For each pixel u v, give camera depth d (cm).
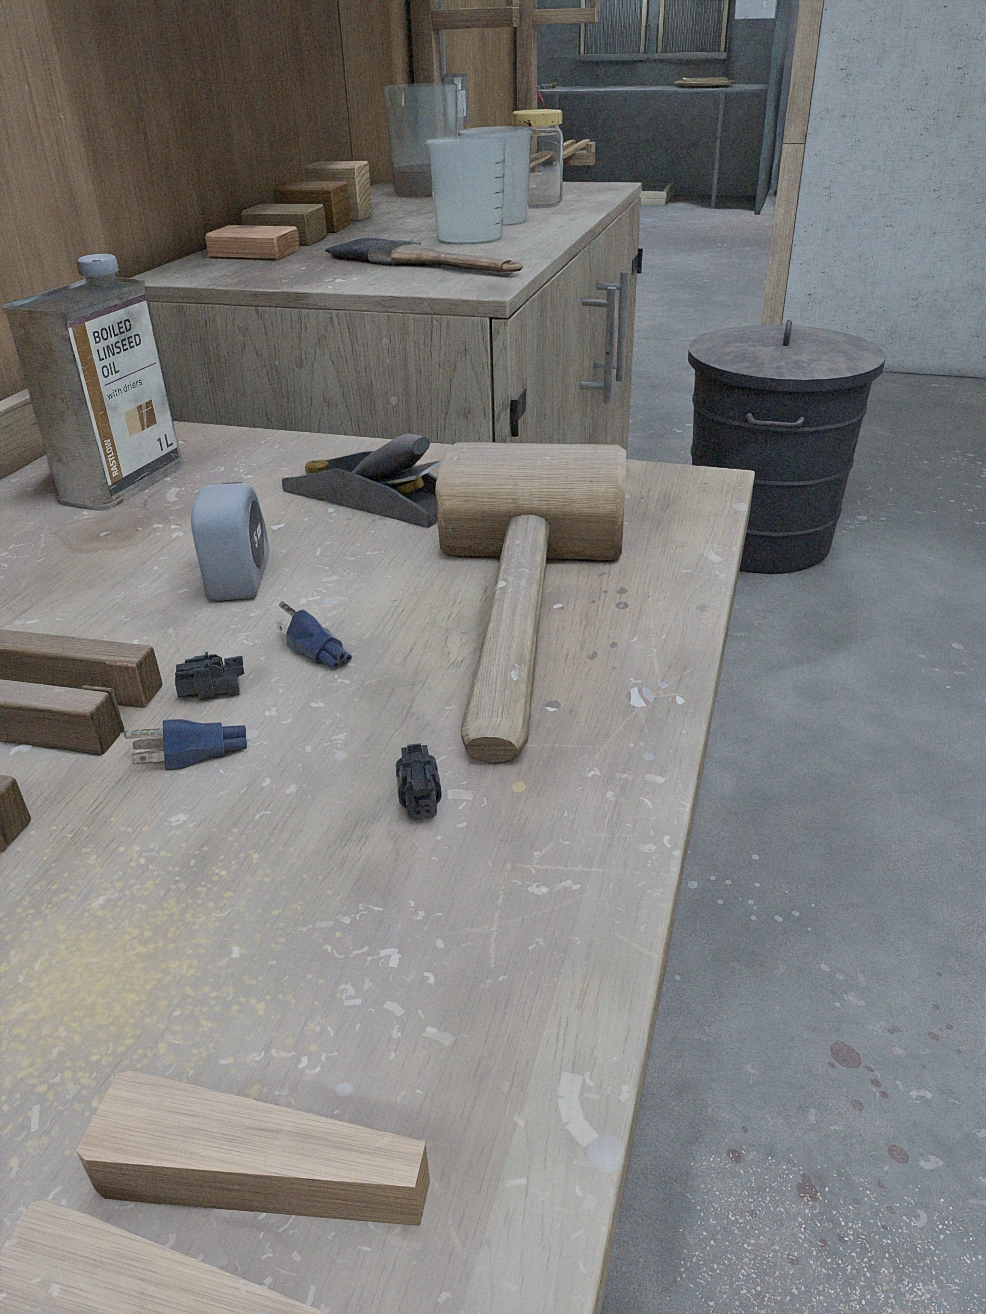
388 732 57.1
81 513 84.3
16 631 61.7
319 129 147.3
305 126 143.2
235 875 47.8
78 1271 30.2
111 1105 34.9
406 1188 32.3
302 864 48.3
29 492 88.5
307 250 117.9
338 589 71.6
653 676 61.1
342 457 87.5
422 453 79.4
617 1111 37.0
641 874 47.1
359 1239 33.3
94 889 47.3
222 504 67.3
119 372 82.6
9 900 46.8
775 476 235.3
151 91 109.4
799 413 225.2
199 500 67.7
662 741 55.7
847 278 374.5
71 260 101.3
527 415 107.7
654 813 50.7
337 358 102.9
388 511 81.3
